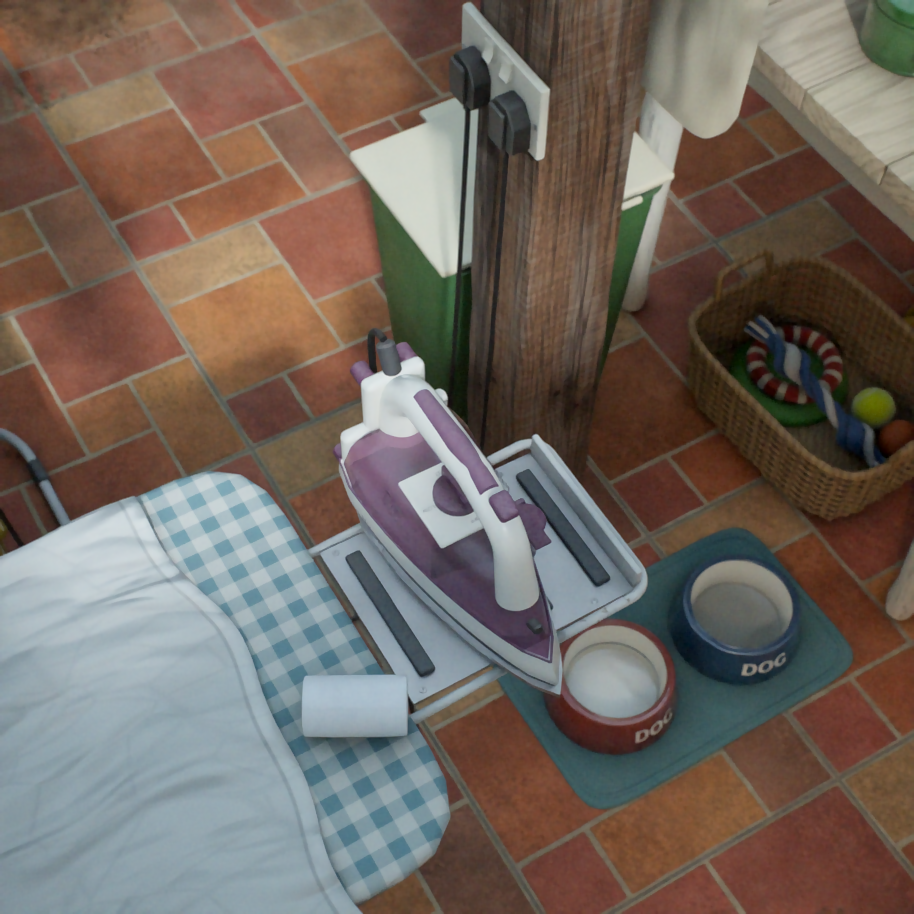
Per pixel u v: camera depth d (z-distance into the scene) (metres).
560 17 1.368
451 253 1.939
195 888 1.043
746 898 1.980
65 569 1.191
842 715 2.133
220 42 2.959
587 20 1.389
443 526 1.140
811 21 1.828
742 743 2.106
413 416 1.127
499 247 1.601
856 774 2.082
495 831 2.030
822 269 2.446
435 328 2.089
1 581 1.181
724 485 2.359
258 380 2.474
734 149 2.796
